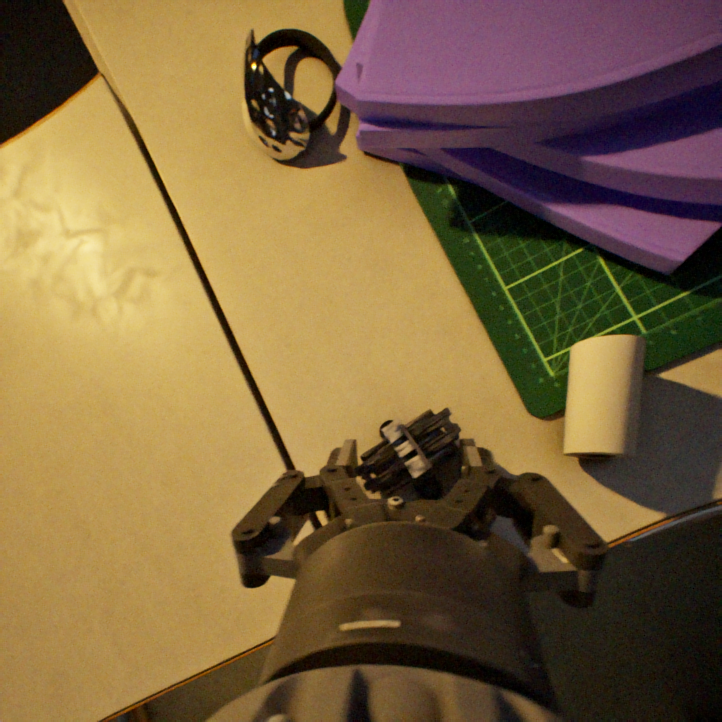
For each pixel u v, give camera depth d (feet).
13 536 1.081
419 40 0.753
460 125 0.752
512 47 0.714
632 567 2.918
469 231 0.883
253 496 0.939
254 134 0.997
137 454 1.022
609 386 0.692
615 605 2.915
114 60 1.147
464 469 0.720
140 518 1.000
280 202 1.008
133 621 0.973
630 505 0.764
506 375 0.841
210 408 0.989
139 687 0.951
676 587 2.853
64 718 0.985
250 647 0.901
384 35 0.769
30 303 1.153
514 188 0.809
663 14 0.670
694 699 2.787
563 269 0.830
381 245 0.934
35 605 1.041
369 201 0.953
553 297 0.828
